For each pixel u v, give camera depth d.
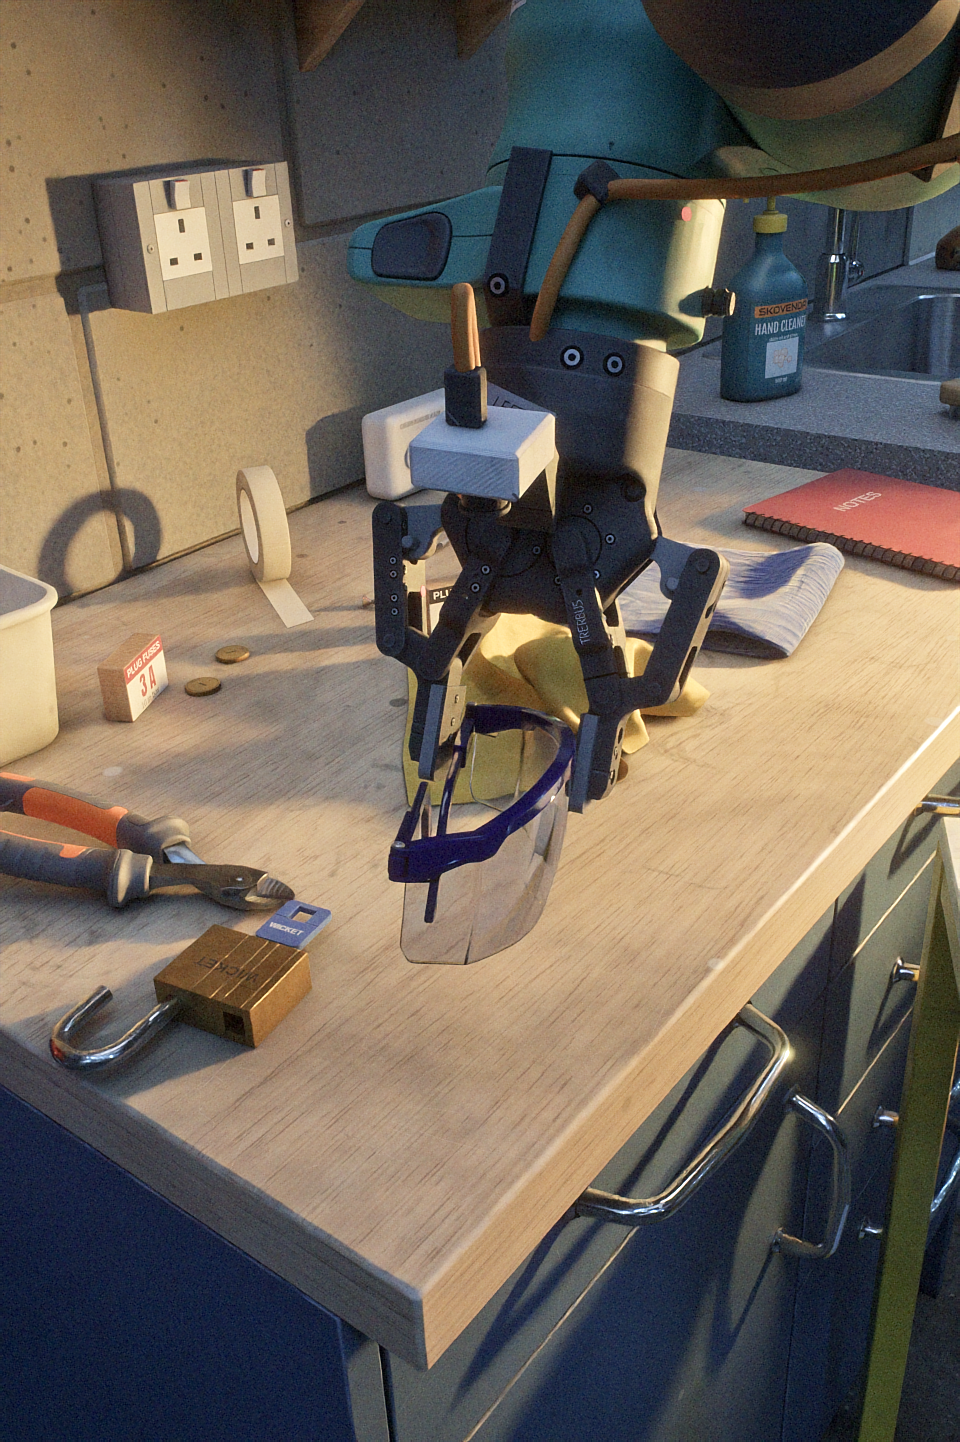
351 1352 0.484
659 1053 0.541
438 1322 0.446
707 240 0.463
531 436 0.403
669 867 0.641
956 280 1.967
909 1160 0.948
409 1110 0.505
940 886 0.840
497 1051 0.532
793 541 1.028
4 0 0.829
